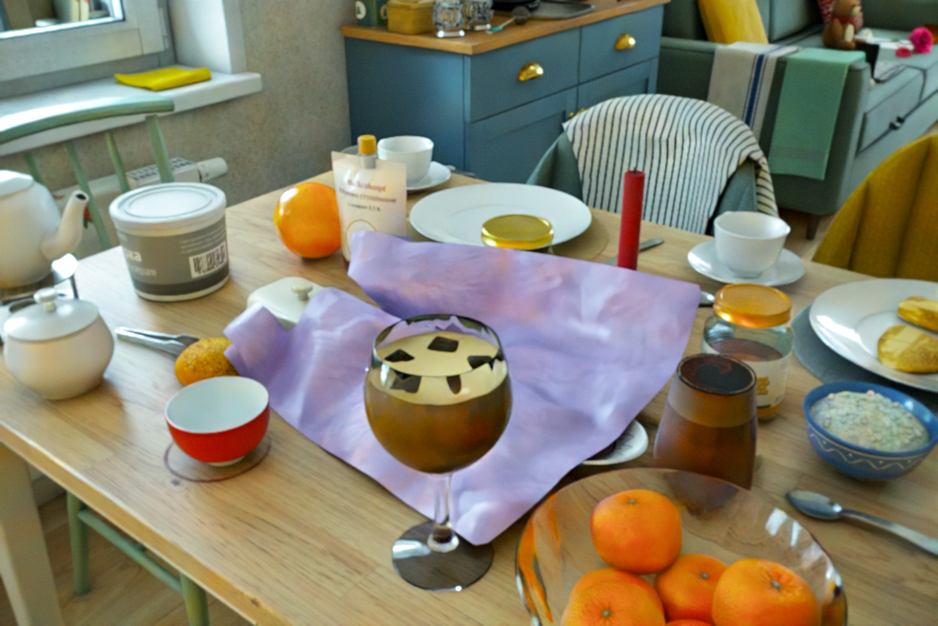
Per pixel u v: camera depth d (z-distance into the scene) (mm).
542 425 762
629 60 2592
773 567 533
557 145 1633
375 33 2115
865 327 979
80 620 1585
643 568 572
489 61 2044
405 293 950
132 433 823
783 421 835
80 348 850
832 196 2994
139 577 1680
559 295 906
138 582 1668
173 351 947
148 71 1996
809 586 529
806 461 779
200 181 1908
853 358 888
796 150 2983
